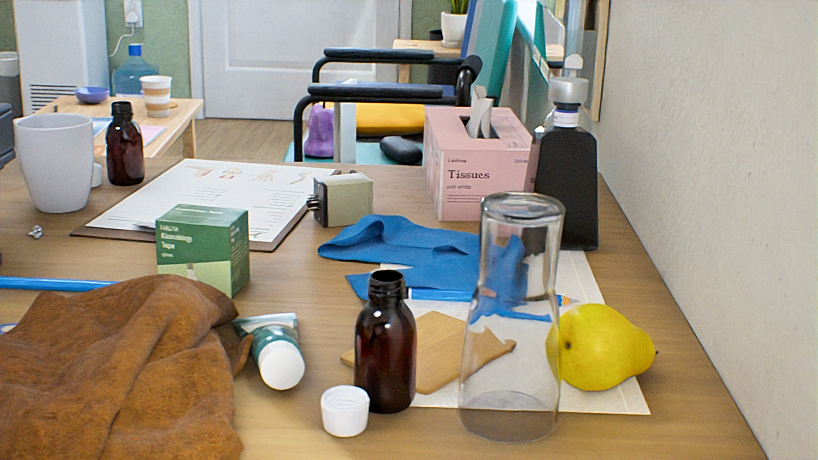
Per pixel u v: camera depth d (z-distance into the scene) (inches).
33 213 45.03
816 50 24.96
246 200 47.29
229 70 189.95
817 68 24.86
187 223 35.73
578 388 29.99
